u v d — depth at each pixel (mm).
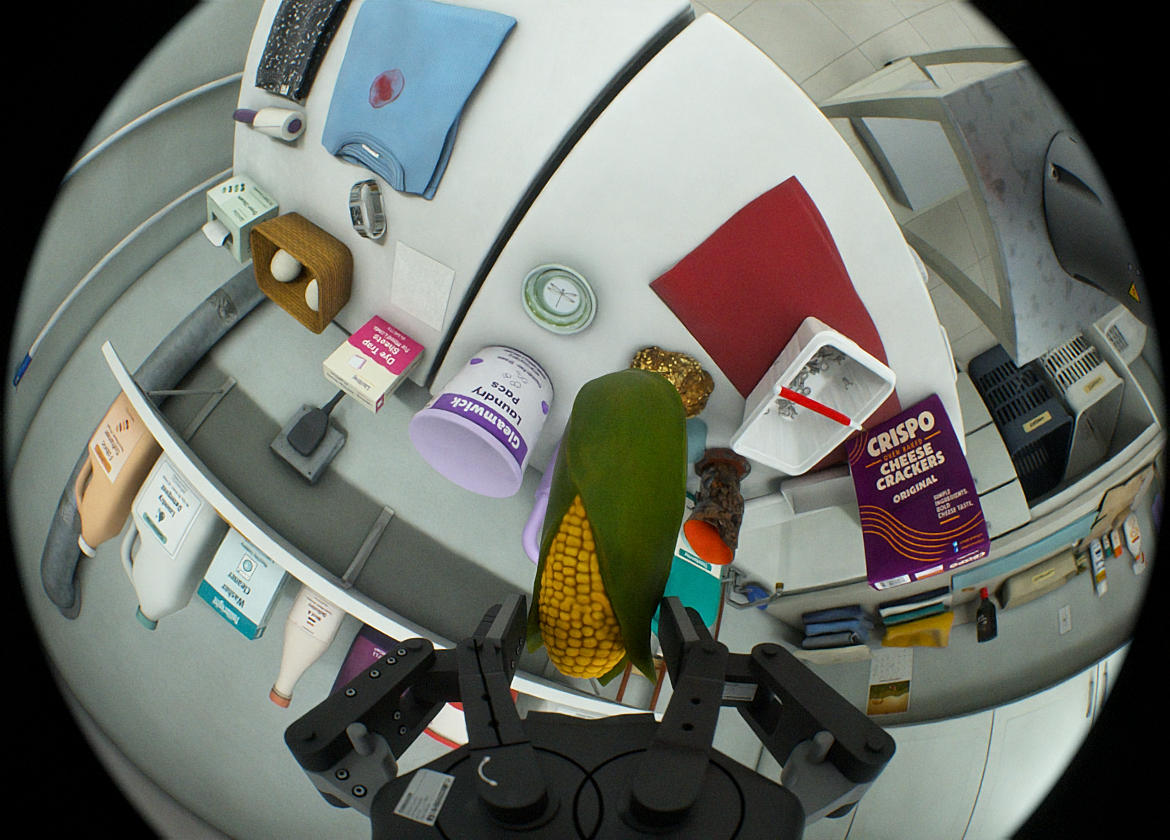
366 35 142
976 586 660
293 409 569
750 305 337
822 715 52
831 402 345
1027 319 189
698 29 137
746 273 312
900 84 284
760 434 401
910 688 779
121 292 244
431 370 623
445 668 85
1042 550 383
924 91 116
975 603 717
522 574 756
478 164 298
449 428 410
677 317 381
